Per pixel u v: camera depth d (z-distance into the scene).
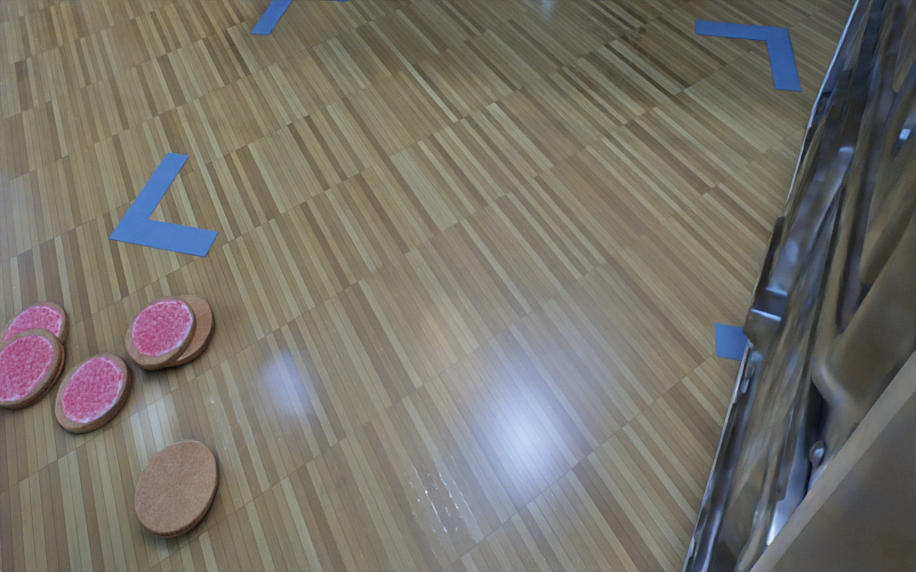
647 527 0.571
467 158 0.889
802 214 0.513
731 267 0.744
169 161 0.927
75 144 0.968
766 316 0.556
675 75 0.976
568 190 0.838
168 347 0.700
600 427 0.633
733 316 0.702
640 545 0.562
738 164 0.848
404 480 0.613
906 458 0.163
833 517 0.193
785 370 0.433
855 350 0.260
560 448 0.623
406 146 0.913
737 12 1.072
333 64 1.052
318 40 1.101
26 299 0.784
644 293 0.729
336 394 0.675
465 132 0.923
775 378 0.465
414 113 0.958
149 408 0.679
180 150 0.942
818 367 0.303
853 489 0.182
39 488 0.632
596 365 0.676
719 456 0.536
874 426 0.171
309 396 0.676
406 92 0.992
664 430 0.627
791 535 0.217
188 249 0.817
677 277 0.740
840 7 1.061
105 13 1.211
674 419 0.633
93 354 0.727
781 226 0.620
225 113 0.990
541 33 1.069
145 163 0.929
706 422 0.629
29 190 0.910
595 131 0.907
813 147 0.580
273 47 1.097
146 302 0.769
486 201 0.835
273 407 0.671
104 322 0.754
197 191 0.884
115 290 0.784
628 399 0.650
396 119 0.952
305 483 0.618
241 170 0.905
